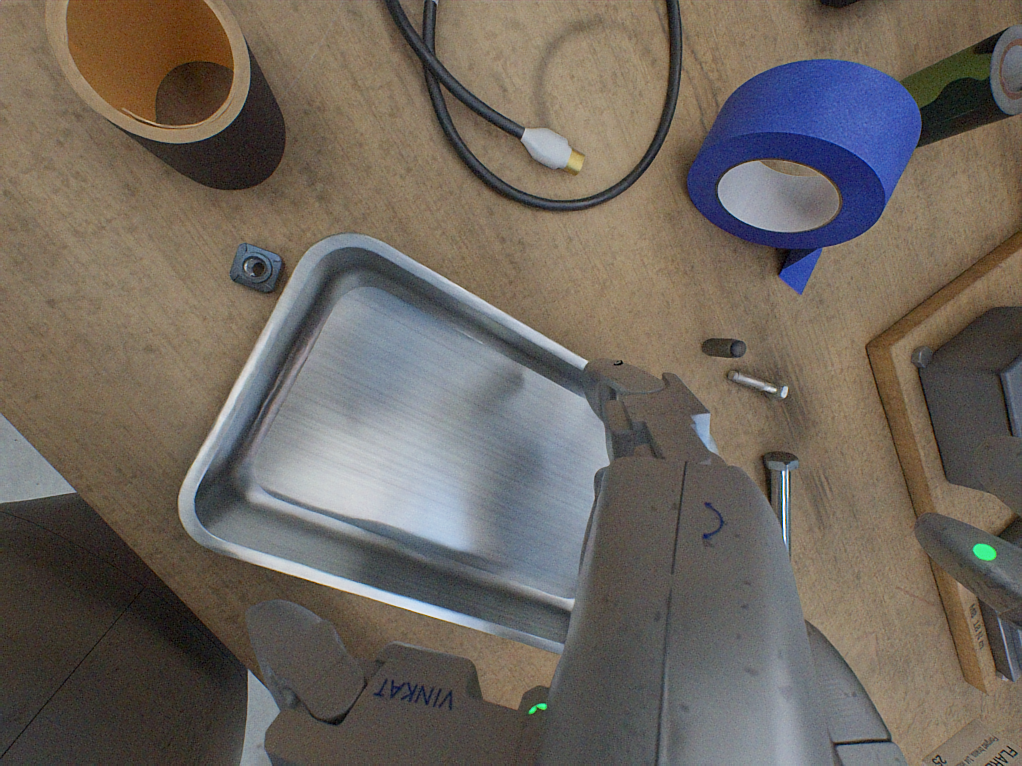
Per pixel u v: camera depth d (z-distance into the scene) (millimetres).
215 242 184
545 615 242
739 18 242
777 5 248
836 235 213
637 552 72
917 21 279
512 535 242
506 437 233
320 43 185
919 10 278
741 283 267
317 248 167
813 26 257
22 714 129
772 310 276
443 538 230
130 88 155
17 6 157
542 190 222
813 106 170
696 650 58
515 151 216
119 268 176
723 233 258
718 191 225
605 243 237
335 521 212
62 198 168
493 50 206
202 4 137
